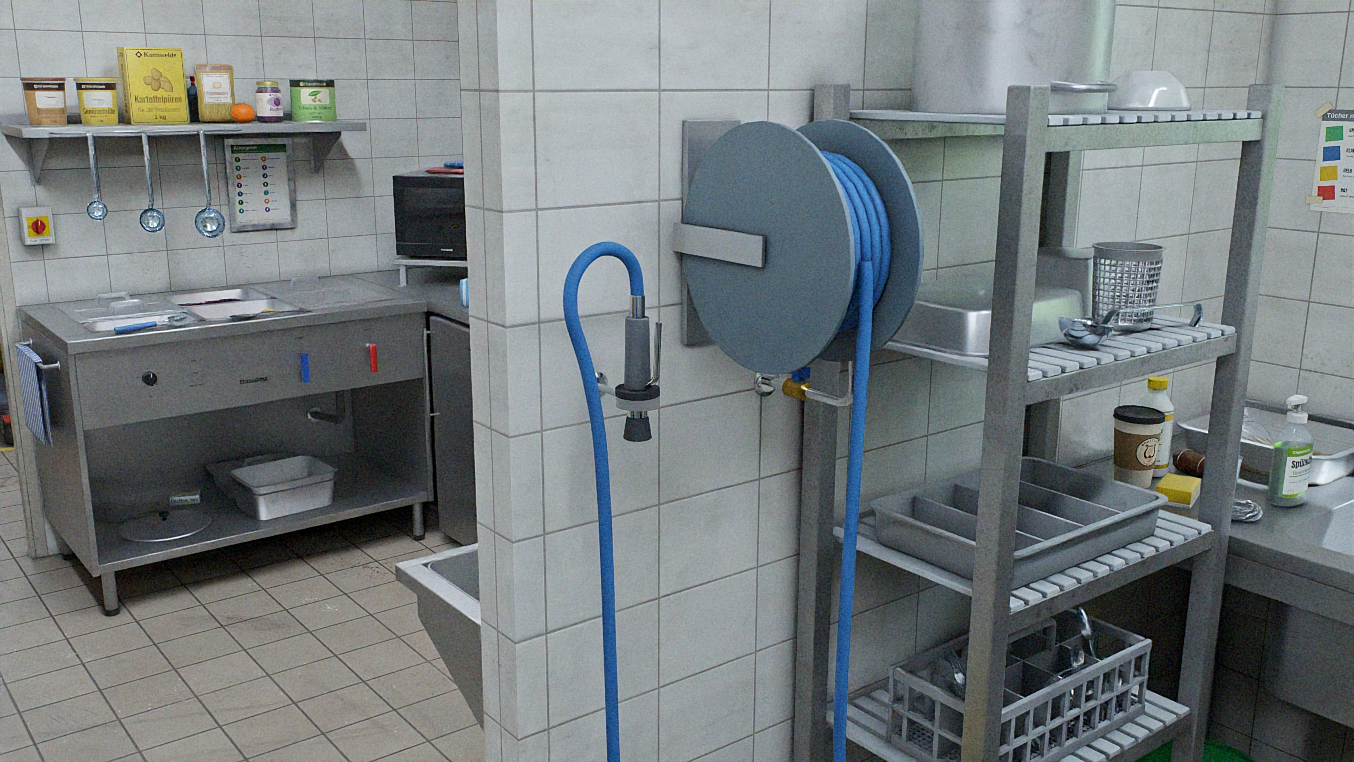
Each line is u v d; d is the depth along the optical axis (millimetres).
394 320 4231
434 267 4933
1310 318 2642
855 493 1592
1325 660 2086
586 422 1696
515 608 1684
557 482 1686
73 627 3778
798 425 1958
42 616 3853
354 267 4825
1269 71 2635
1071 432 2445
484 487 1702
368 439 4824
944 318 1785
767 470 1935
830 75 1851
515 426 1625
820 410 1910
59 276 4178
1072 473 2121
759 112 1779
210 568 4229
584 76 1585
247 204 4512
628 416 1617
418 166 4908
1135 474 2336
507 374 1602
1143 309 1861
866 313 1533
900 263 1559
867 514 2107
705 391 1821
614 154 1637
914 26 1942
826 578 1994
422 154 4908
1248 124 1870
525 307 1598
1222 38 2500
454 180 4444
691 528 1858
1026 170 1546
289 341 4014
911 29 1939
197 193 4403
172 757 3063
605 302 1676
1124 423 2321
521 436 1634
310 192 4657
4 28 3938
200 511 4263
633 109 1642
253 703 3325
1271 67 2631
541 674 1735
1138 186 2419
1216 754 2647
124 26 4151
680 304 1758
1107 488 2070
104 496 4389
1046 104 1543
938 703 1906
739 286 1626
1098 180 2332
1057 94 1666
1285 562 2043
